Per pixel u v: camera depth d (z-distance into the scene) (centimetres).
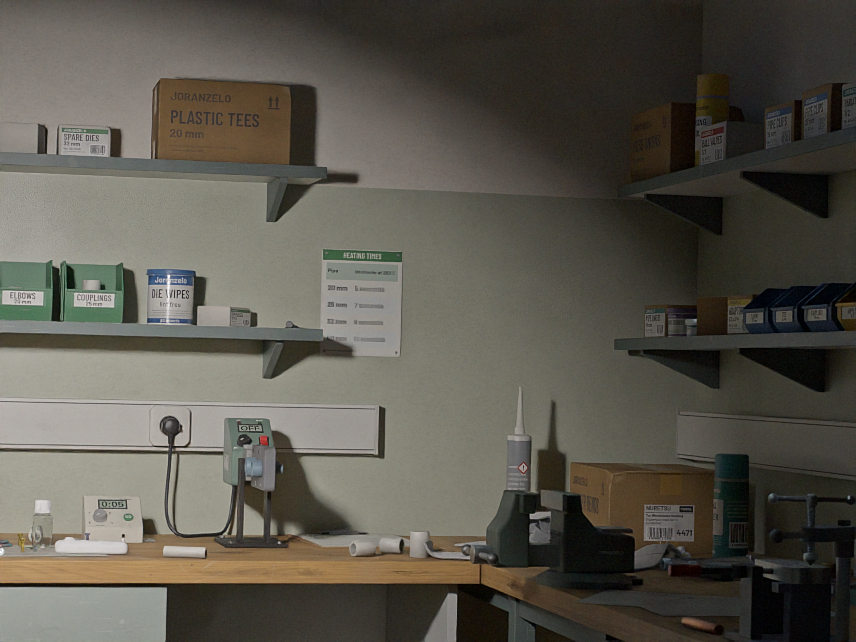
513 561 342.0
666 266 458.3
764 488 419.5
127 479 431.8
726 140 401.6
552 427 451.9
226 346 436.8
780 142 374.8
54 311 429.2
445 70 448.2
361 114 444.0
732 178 405.0
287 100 421.6
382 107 445.0
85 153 416.5
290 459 439.3
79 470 429.7
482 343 448.8
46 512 393.7
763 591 277.7
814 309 351.7
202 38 436.9
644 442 456.4
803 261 403.9
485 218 449.5
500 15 451.1
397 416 444.5
